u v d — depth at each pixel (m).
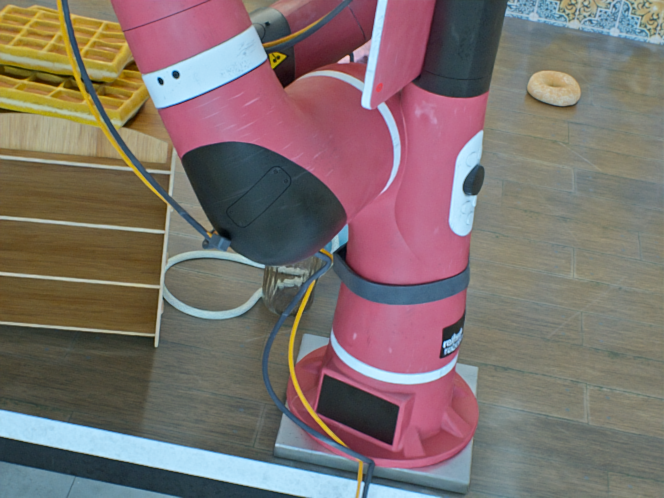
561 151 2.206
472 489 1.539
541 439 1.624
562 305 1.855
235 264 1.830
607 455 1.617
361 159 1.336
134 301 1.707
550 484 1.563
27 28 1.629
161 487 1.579
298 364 1.632
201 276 1.798
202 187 1.284
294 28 1.491
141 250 1.678
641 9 2.572
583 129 2.277
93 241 1.680
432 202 1.422
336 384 1.530
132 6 1.232
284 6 1.504
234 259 1.832
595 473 1.589
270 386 1.496
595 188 2.124
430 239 1.443
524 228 2.001
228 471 1.541
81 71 1.376
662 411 1.698
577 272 1.926
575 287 1.895
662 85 2.455
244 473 1.540
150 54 1.244
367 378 1.515
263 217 1.274
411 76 1.354
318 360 1.620
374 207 1.452
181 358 1.656
